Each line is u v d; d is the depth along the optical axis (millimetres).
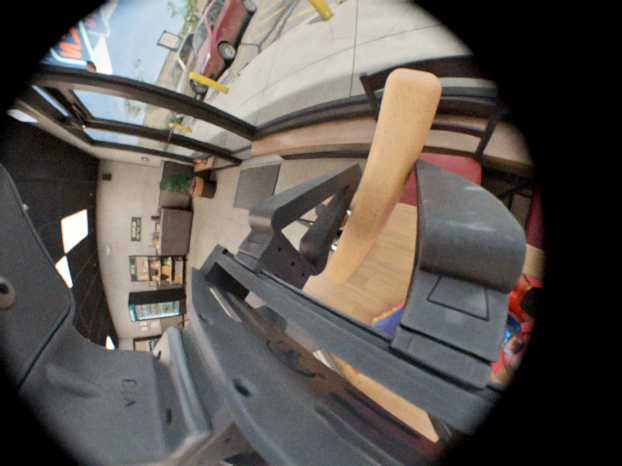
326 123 698
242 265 73
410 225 268
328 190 73
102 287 3350
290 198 65
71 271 1703
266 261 64
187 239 4299
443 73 116
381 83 238
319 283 463
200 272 93
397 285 289
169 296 4547
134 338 4389
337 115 613
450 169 300
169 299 4412
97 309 2730
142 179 3394
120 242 3513
